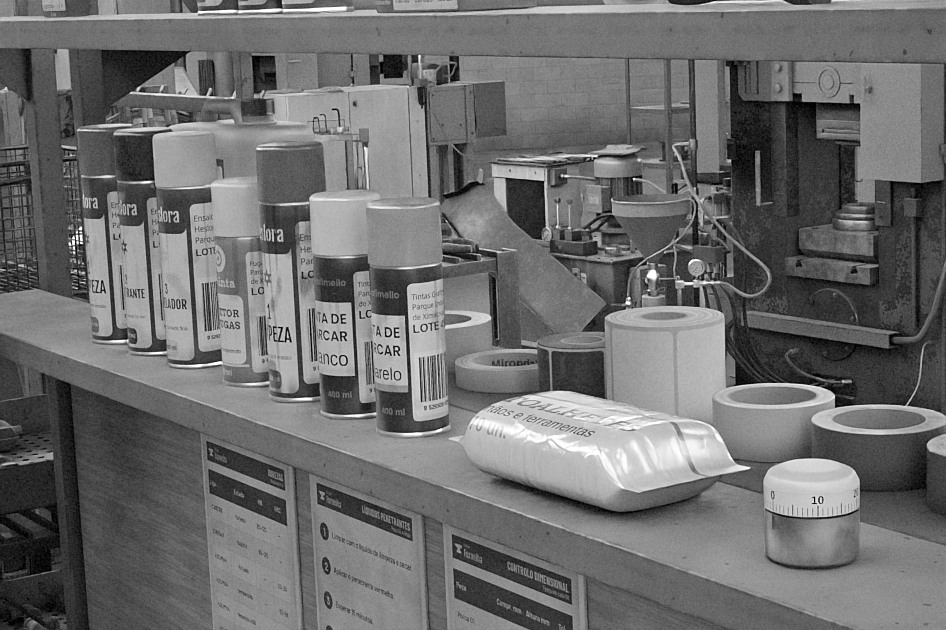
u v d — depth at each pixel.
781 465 1.294
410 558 1.935
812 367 8.244
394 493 1.582
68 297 2.621
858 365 8.041
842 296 8.039
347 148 11.218
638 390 1.833
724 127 8.434
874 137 7.629
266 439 1.759
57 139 2.586
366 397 1.763
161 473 2.423
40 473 2.775
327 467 1.671
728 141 8.395
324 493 2.066
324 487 2.064
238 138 2.437
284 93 12.433
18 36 2.128
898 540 1.329
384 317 1.672
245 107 2.475
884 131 7.586
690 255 8.782
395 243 1.656
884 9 1.073
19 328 2.323
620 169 8.722
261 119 2.476
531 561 1.758
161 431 2.406
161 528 2.444
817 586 1.238
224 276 1.915
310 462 1.695
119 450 2.524
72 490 2.657
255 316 1.914
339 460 1.652
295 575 2.147
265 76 13.559
